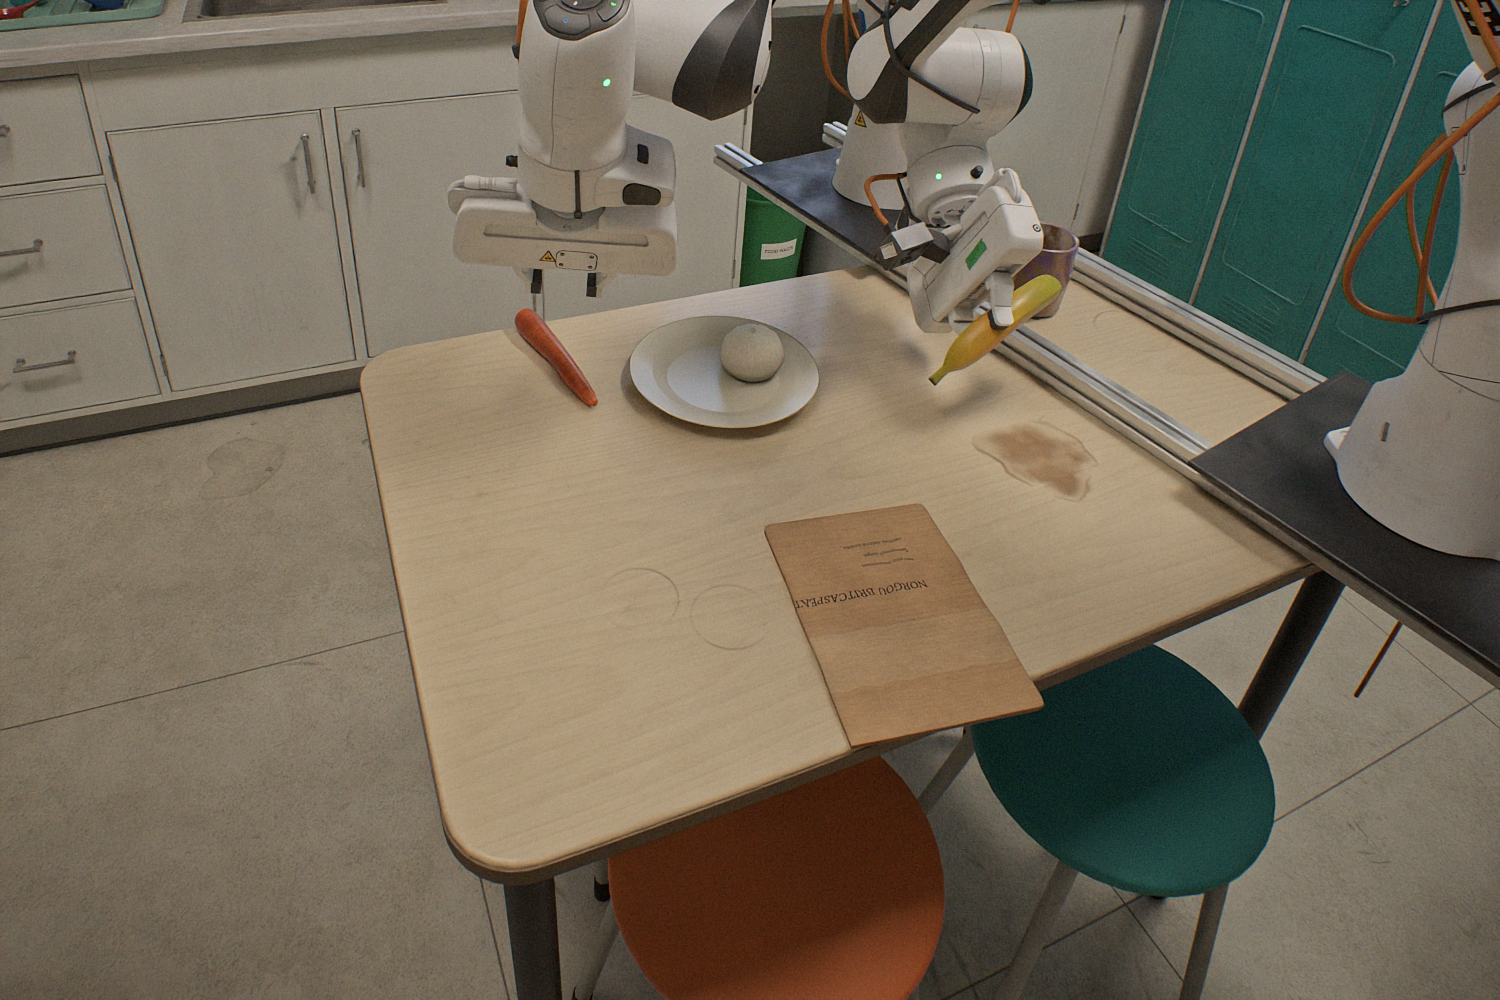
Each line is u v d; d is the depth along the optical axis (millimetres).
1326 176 2002
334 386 2119
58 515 1763
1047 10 2333
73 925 1135
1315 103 2001
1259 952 1161
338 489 1870
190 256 1813
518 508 815
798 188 1332
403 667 1517
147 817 1269
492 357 1010
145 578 1644
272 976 1106
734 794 599
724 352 983
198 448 1954
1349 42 1909
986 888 1239
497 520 801
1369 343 1962
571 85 676
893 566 762
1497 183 686
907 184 1268
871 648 691
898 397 975
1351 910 1205
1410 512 757
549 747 620
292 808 1298
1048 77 2435
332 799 1314
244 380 1975
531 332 1016
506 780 598
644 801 589
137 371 1875
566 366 967
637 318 1089
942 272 970
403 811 1305
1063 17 2363
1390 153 1864
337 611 1608
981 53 903
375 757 1375
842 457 890
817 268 2602
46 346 1781
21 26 1603
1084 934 1186
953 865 1267
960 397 979
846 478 865
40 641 1511
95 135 1648
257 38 1649
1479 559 740
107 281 1772
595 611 721
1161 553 792
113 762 1337
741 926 786
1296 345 2127
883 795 896
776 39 2705
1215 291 2317
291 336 1970
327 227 1893
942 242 939
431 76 1835
